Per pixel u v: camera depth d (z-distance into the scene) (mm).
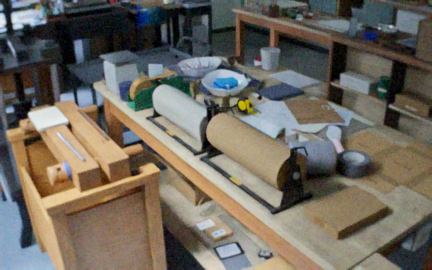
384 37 3308
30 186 2036
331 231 1245
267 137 1434
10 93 4498
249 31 7249
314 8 5889
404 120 3271
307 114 1997
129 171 1746
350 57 3554
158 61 2979
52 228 1634
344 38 3315
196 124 1673
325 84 4375
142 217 1883
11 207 2853
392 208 1364
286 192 1347
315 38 3734
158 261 1994
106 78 2319
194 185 2457
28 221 2435
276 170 1319
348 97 3690
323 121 1930
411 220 1304
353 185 1434
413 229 1299
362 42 3218
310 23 3853
